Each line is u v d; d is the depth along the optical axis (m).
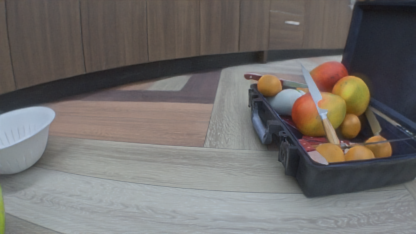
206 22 1.187
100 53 0.904
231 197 0.401
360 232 0.303
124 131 0.633
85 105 0.833
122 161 0.498
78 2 0.764
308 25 1.826
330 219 0.338
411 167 0.375
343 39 2.425
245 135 0.617
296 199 0.390
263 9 1.420
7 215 0.310
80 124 0.674
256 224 0.342
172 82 1.114
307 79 0.560
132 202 0.383
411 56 0.470
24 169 0.422
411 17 0.456
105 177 0.442
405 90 0.495
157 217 0.354
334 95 0.535
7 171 0.385
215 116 0.733
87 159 0.498
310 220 0.341
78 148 0.541
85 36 0.836
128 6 0.903
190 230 0.332
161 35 1.056
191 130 0.642
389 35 0.553
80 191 0.397
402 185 0.393
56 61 0.793
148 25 0.996
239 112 0.765
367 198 0.373
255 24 1.420
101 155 0.517
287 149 0.418
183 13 1.084
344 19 2.306
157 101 0.861
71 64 0.839
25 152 0.395
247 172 0.469
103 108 0.800
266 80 0.661
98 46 0.887
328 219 0.339
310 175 0.368
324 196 0.391
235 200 0.394
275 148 0.555
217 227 0.338
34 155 0.426
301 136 0.604
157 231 0.327
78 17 0.788
